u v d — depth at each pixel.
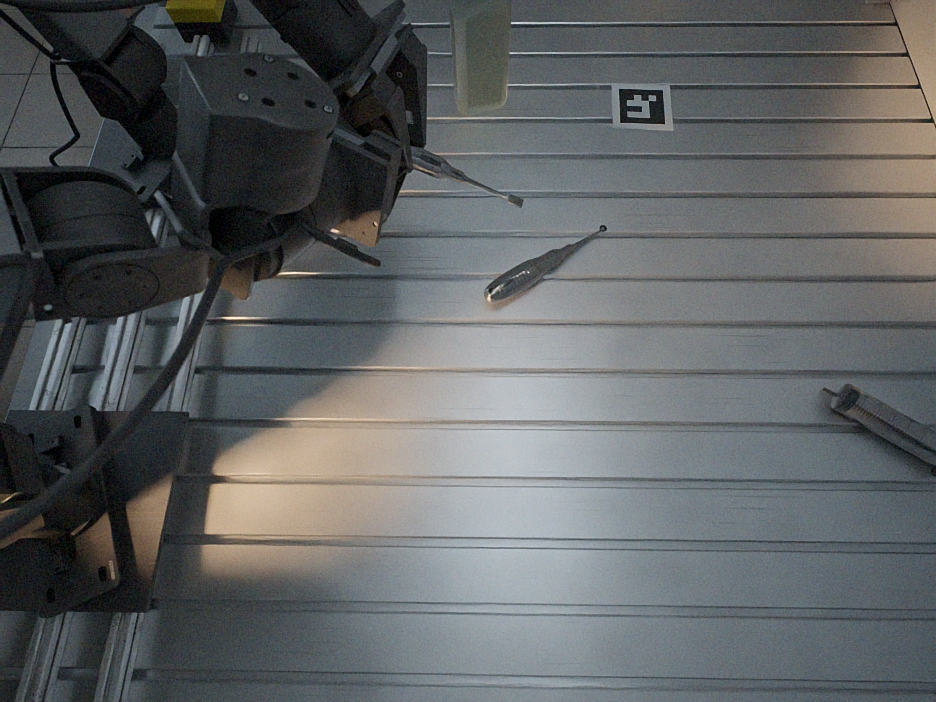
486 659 0.497
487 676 0.502
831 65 0.749
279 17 0.422
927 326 0.621
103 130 0.692
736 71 0.748
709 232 0.658
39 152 1.634
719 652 0.496
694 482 0.562
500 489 0.551
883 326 0.622
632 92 0.736
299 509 0.547
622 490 0.549
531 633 0.504
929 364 0.592
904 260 0.639
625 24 0.787
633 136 0.710
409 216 0.670
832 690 0.489
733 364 0.595
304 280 0.640
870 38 0.766
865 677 0.487
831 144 0.701
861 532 0.531
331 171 0.366
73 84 1.731
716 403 0.580
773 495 0.545
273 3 0.383
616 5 0.797
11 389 1.365
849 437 0.565
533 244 0.654
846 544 0.539
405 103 0.484
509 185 0.685
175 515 0.546
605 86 0.746
